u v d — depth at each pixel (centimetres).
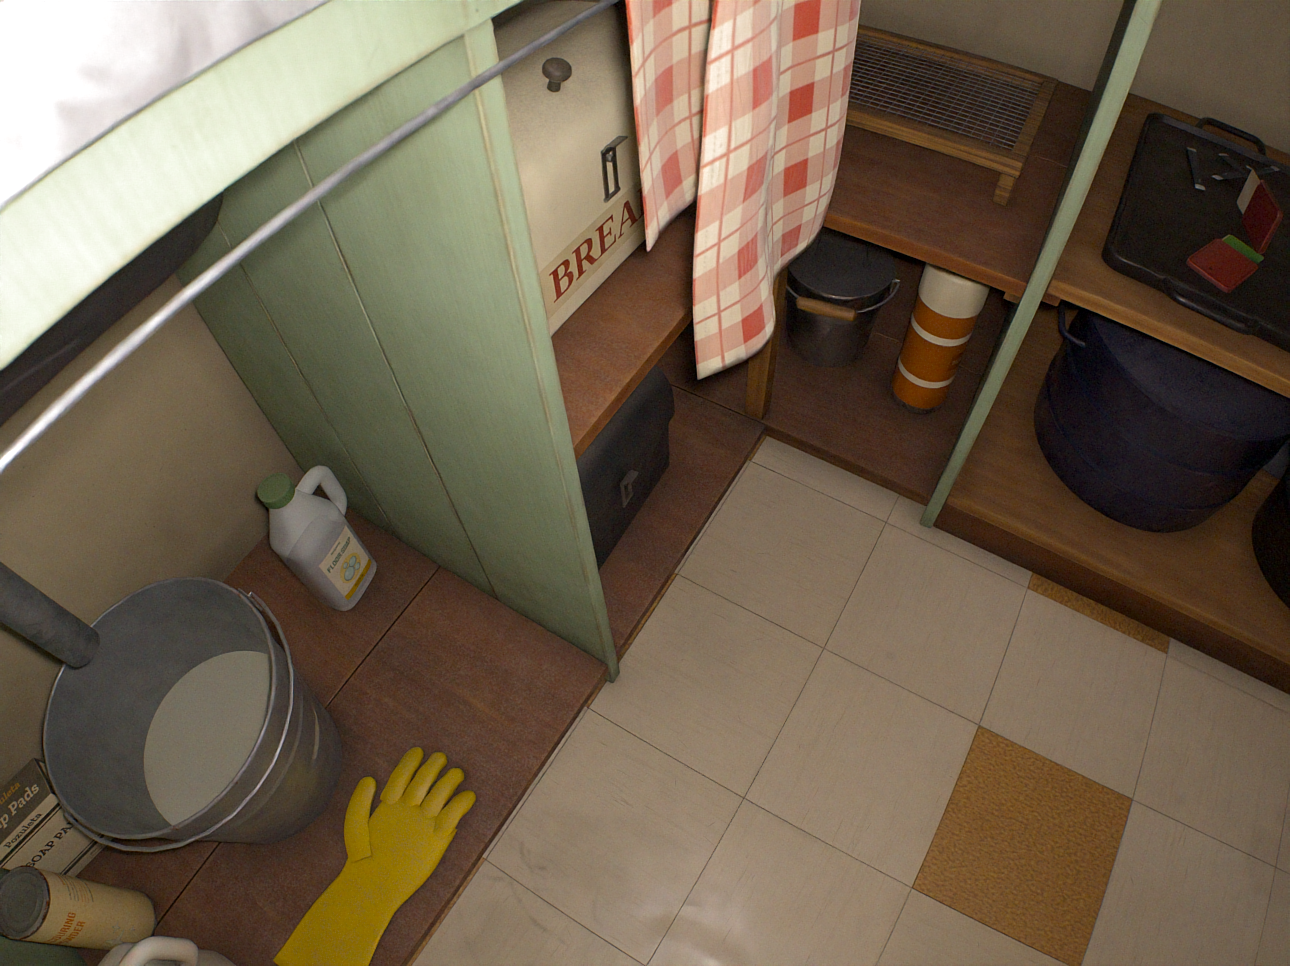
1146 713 87.9
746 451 107.4
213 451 92.2
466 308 46.1
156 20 16.1
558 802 87.0
